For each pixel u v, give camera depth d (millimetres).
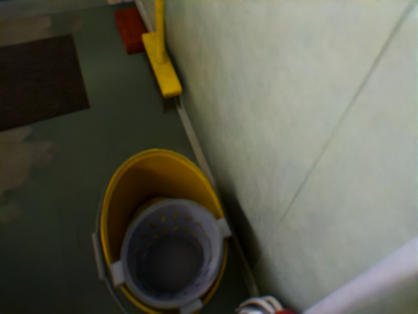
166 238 903
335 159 472
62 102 1296
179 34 1105
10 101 1268
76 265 973
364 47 375
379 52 357
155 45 1203
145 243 848
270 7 540
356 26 378
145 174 1002
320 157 509
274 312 656
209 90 942
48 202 1070
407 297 402
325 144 486
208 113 1003
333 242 526
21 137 1193
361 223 450
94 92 1351
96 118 1279
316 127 497
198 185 966
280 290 785
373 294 340
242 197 888
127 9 1592
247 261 978
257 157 731
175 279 848
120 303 765
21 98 1283
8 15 1544
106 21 1611
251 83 673
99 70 1423
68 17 1594
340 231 501
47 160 1154
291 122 561
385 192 396
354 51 390
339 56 416
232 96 787
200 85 1013
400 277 297
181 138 1275
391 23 335
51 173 1128
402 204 375
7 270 944
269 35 563
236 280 1004
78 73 1391
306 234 603
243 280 1006
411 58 323
